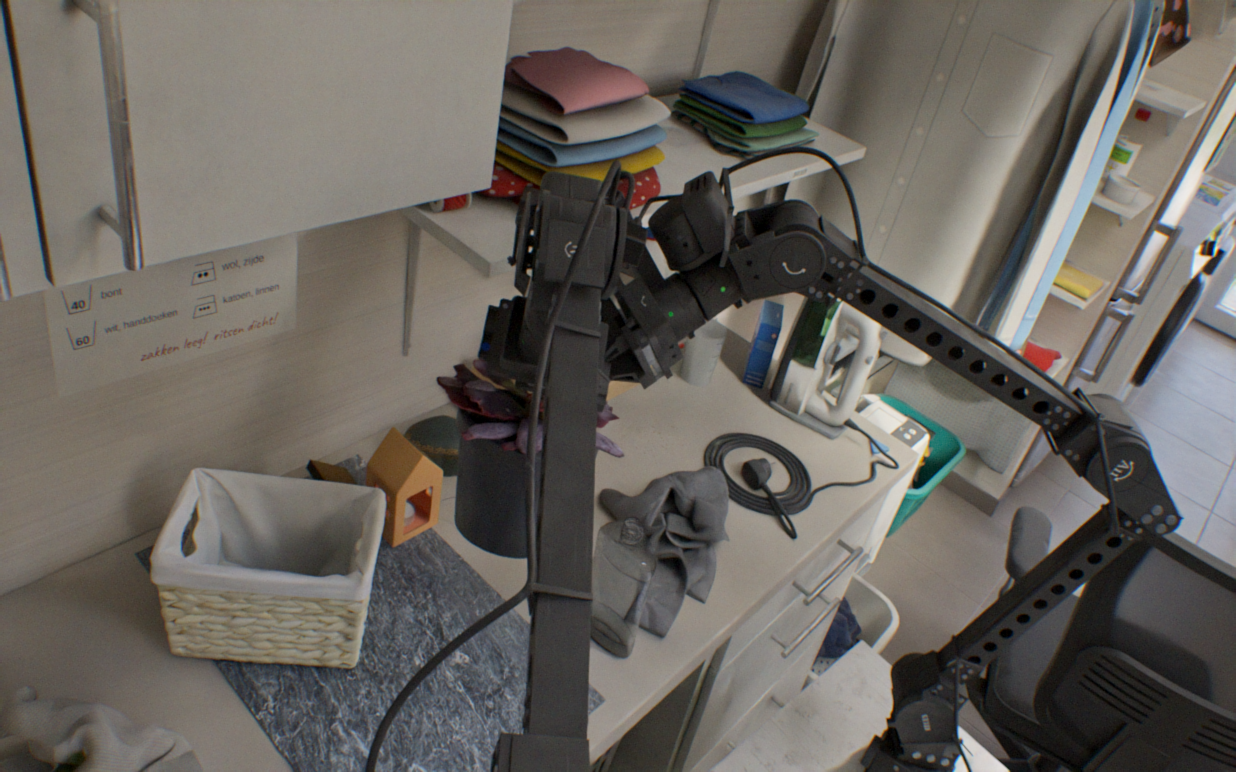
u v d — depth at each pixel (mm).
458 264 1389
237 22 612
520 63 1092
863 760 1198
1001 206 1637
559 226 640
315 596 994
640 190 1144
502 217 1067
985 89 1571
